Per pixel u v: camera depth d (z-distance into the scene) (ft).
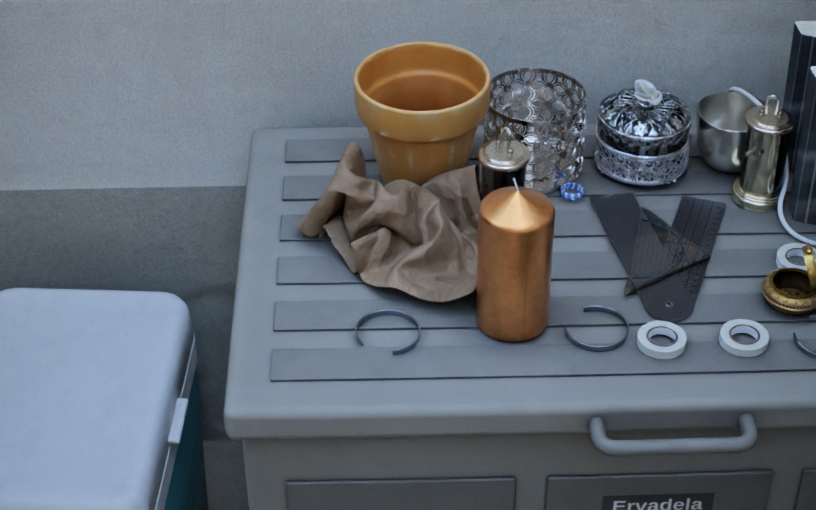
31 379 5.974
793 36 5.582
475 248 5.470
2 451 5.671
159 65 6.147
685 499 5.183
